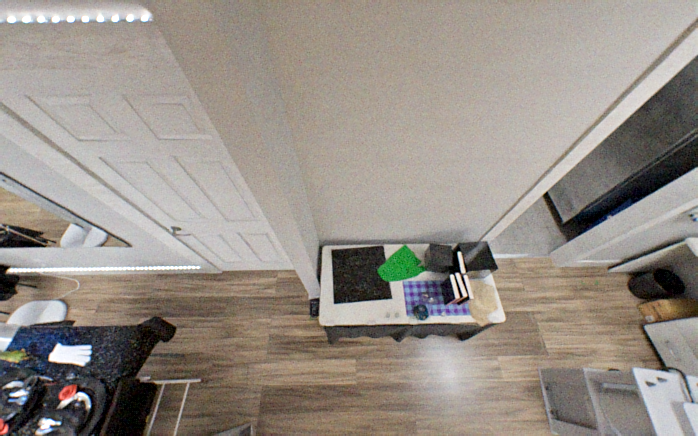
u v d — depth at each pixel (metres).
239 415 1.975
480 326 1.726
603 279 2.529
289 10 0.716
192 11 0.467
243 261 2.384
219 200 1.515
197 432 1.922
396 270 1.813
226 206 1.572
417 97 0.953
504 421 1.953
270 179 0.882
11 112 0.980
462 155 1.220
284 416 1.971
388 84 0.908
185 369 2.136
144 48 0.778
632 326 2.303
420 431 1.923
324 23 0.744
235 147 0.753
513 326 2.305
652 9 0.728
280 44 0.790
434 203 1.574
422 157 1.227
